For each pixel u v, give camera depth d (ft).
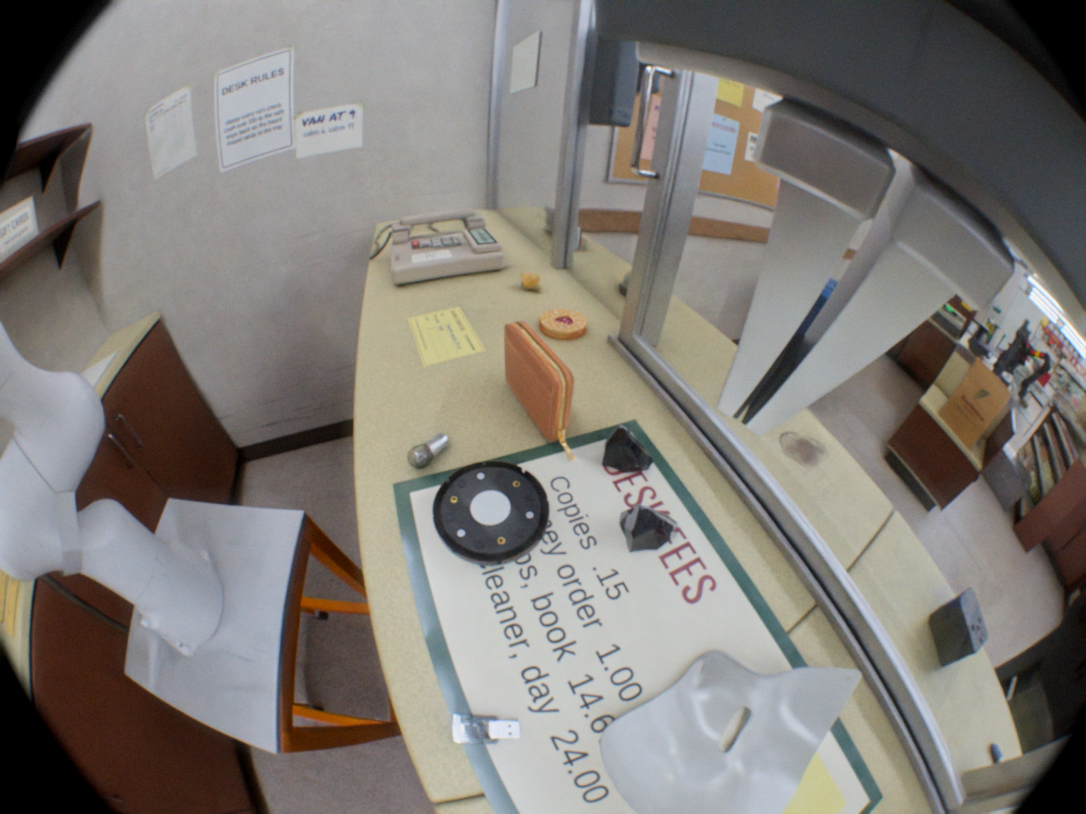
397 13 1.615
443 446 1.061
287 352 3.609
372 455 1.041
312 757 1.687
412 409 1.208
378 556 0.804
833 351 0.191
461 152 3.037
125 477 1.452
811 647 0.660
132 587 0.497
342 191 2.762
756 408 0.301
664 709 0.570
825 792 0.318
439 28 1.918
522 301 1.860
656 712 0.562
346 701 2.309
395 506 0.922
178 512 1.221
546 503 0.950
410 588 0.757
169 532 1.111
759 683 0.560
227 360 3.185
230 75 1.191
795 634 0.696
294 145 2.156
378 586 0.744
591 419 1.249
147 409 1.955
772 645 0.681
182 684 0.581
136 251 1.630
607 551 0.889
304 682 2.311
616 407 1.305
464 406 1.242
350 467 4.502
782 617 0.739
